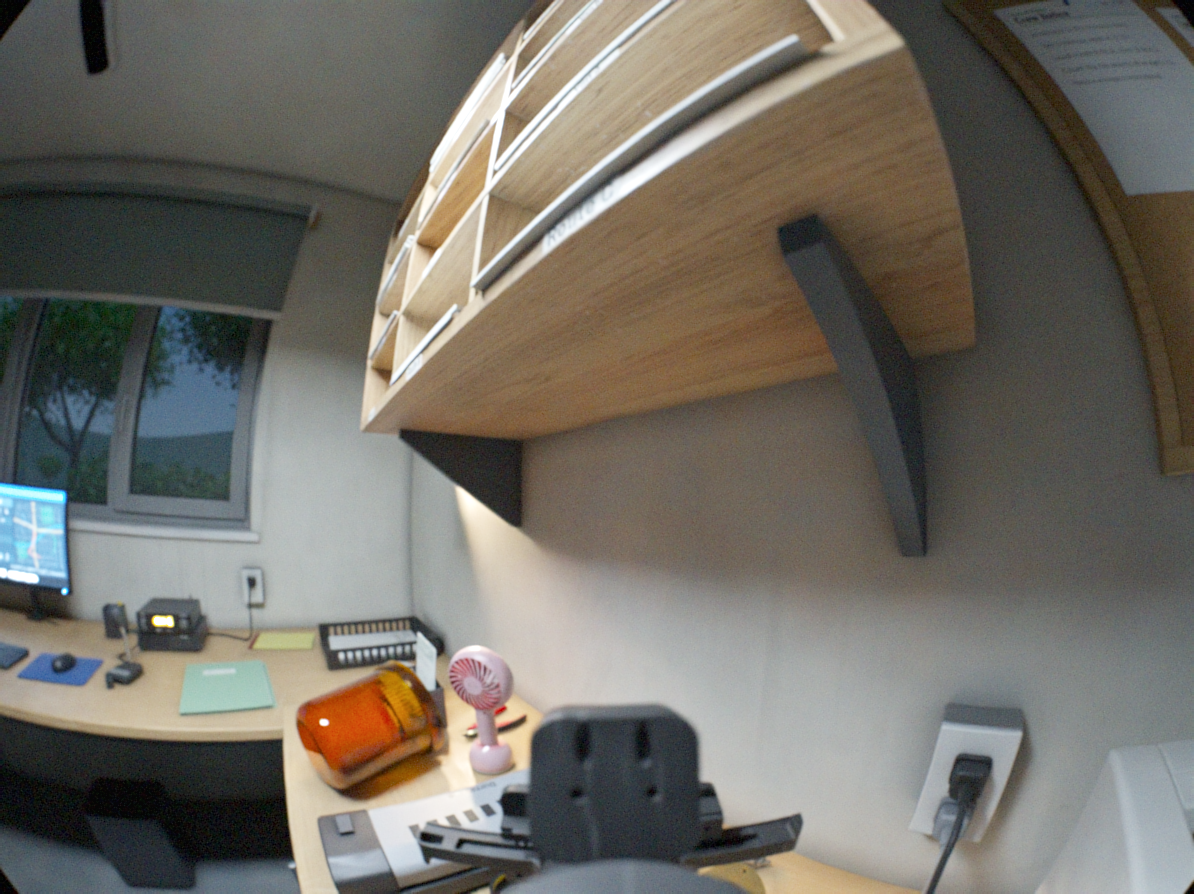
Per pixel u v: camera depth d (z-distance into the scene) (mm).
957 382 257
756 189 128
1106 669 124
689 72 163
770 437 398
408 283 473
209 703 515
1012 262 208
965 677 222
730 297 218
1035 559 196
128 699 386
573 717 96
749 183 125
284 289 1132
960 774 162
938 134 79
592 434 622
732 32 132
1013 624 201
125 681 423
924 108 71
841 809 271
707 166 119
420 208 544
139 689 439
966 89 197
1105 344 150
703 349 304
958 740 186
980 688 209
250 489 1158
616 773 88
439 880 241
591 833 80
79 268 554
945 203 110
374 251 1397
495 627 843
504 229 278
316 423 1244
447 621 1090
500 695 490
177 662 624
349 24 583
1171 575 93
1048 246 179
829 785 289
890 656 279
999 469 227
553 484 695
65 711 222
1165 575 98
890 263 162
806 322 243
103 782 323
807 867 262
